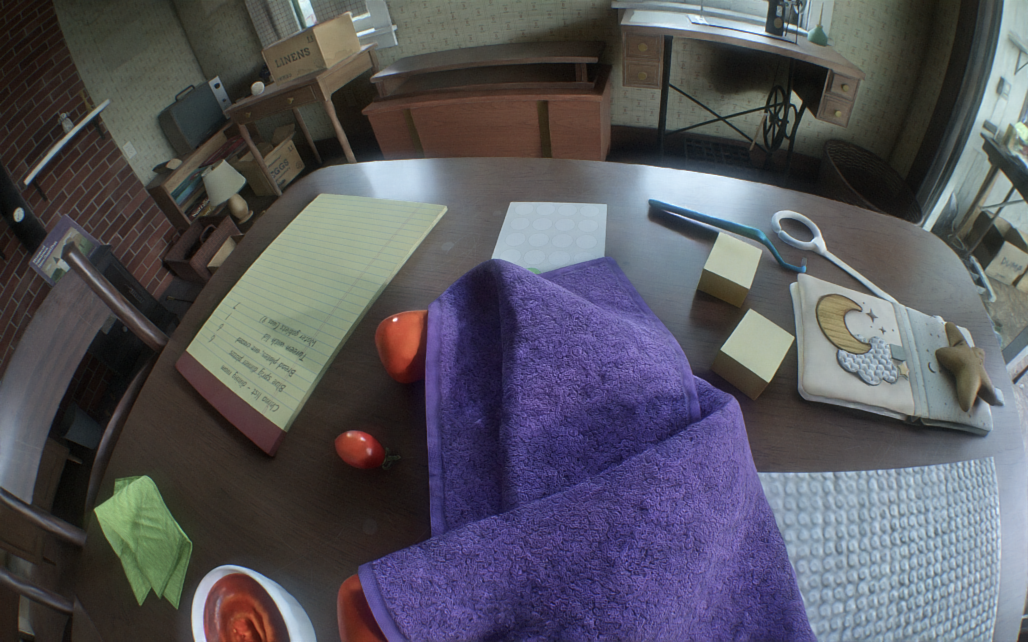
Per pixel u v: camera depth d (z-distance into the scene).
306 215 0.434
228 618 0.147
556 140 1.423
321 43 1.209
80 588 0.150
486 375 0.242
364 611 0.143
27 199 0.654
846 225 0.323
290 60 1.258
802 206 0.346
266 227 0.452
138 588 0.171
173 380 0.313
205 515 0.222
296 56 1.245
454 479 0.205
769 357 0.224
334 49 1.294
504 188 0.410
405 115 1.464
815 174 1.517
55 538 0.751
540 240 0.349
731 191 0.369
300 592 0.189
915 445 0.183
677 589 0.139
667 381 0.216
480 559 0.158
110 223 1.265
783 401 0.230
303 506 0.227
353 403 0.274
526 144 1.473
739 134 1.539
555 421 0.205
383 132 1.564
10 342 0.656
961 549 0.120
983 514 0.123
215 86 1.625
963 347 0.182
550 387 0.215
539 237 0.352
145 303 1.138
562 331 0.229
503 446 0.202
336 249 0.378
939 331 0.213
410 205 0.404
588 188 0.392
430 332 0.243
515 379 0.219
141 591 0.170
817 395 0.213
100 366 1.302
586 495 0.166
